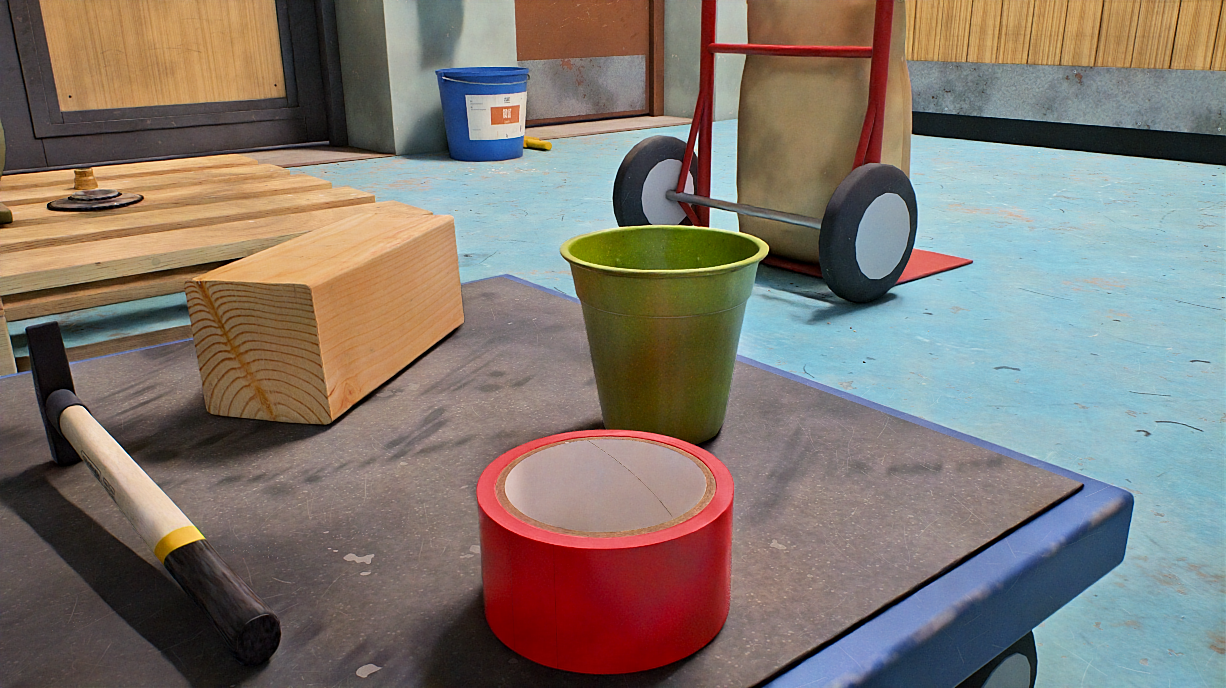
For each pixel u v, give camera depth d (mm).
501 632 385
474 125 2750
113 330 1331
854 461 538
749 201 1636
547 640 368
